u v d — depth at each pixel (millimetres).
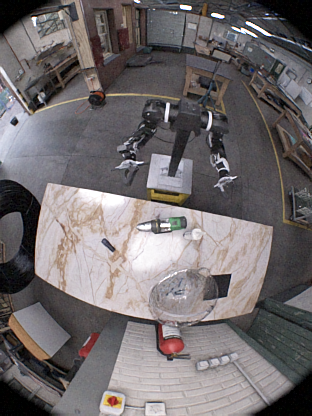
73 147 1850
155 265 817
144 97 2066
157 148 1838
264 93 2244
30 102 1771
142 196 1712
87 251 825
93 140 1867
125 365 394
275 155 1919
